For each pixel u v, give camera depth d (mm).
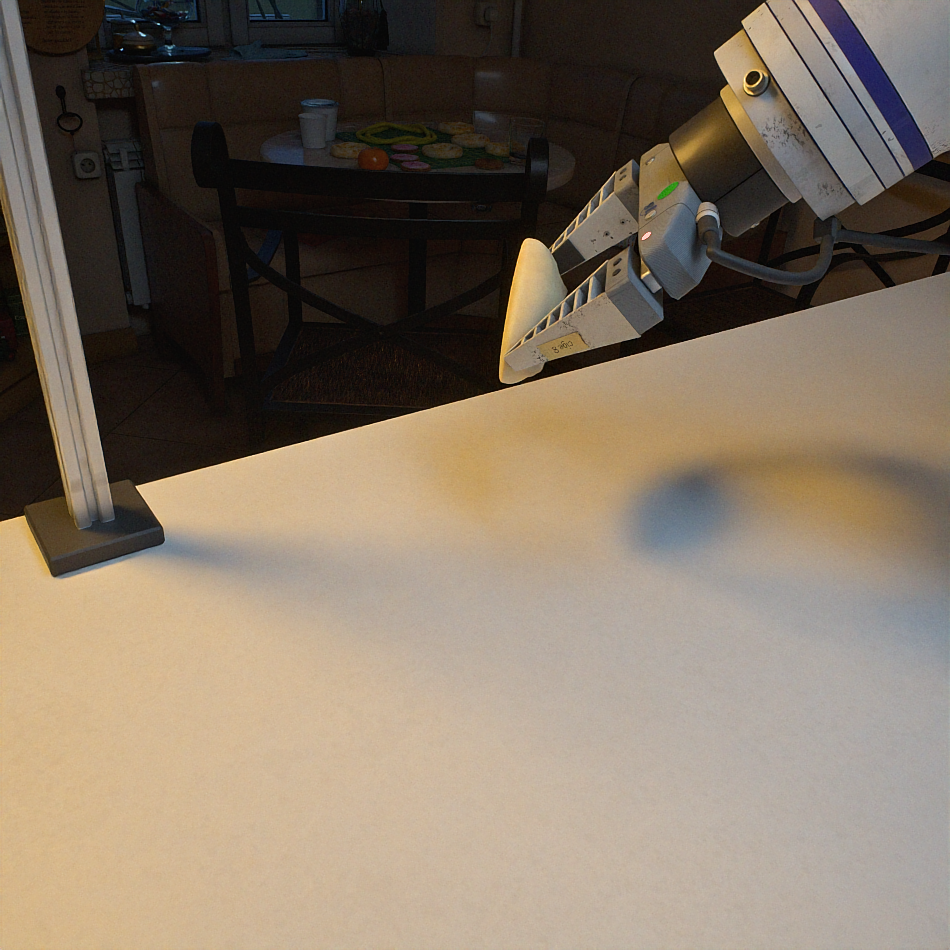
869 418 679
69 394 458
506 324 468
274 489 556
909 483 598
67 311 435
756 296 2337
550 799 366
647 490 575
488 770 377
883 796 375
